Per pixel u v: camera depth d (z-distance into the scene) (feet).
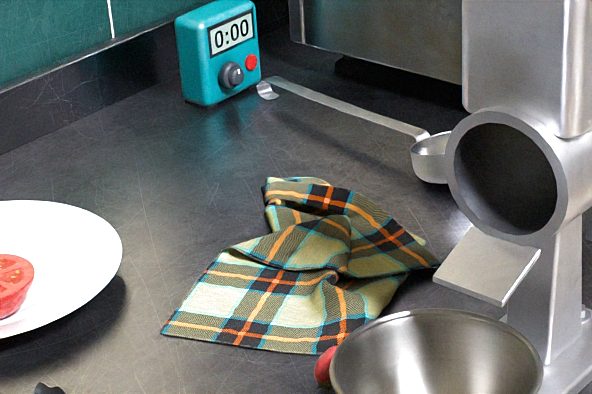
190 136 3.987
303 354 2.932
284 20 4.763
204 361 2.933
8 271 3.117
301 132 3.962
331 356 2.780
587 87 2.389
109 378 2.898
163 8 4.378
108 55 4.165
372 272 3.154
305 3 4.238
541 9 2.338
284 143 3.902
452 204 3.504
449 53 3.921
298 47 4.579
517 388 2.602
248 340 2.988
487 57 2.462
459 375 2.711
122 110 4.192
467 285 2.531
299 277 3.202
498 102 2.487
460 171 2.611
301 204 3.524
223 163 3.809
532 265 2.527
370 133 3.925
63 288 3.195
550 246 2.658
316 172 3.720
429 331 2.714
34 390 2.732
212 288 3.196
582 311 2.904
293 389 2.819
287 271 3.238
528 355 2.570
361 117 3.836
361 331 2.654
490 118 2.481
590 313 2.926
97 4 4.157
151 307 3.145
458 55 3.901
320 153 3.827
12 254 3.183
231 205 3.577
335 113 4.069
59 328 3.089
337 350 2.592
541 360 2.530
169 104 4.211
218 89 4.138
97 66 4.143
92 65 4.126
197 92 4.131
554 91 2.390
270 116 4.079
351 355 2.637
